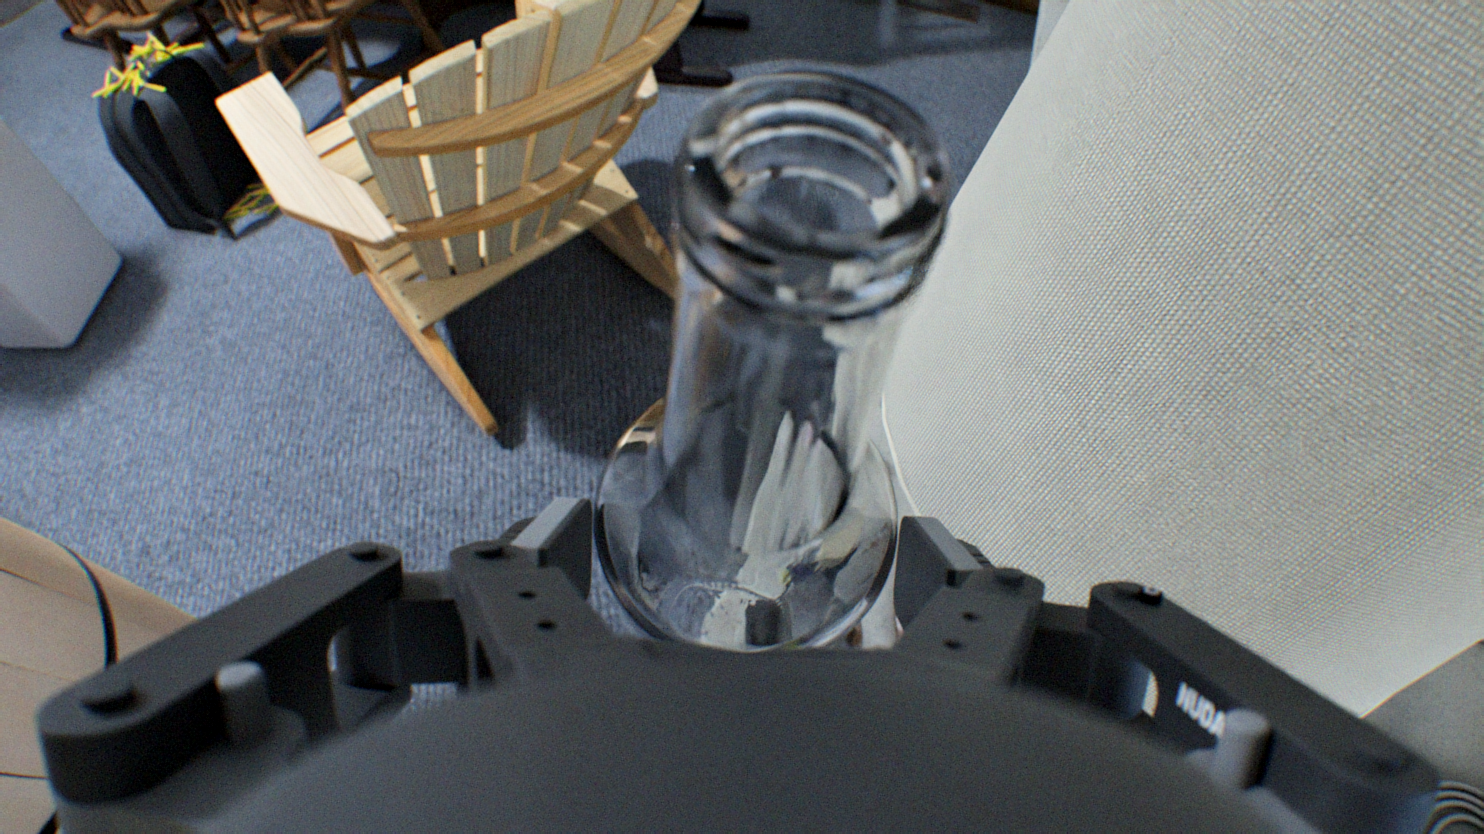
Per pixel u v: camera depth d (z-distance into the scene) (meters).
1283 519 0.148
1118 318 0.163
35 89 2.229
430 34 1.936
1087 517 0.190
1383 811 0.054
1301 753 0.062
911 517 0.151
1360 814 0.055
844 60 2.255
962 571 0.119
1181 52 0.133
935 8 2.485
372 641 0.100
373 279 1.563
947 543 0.134
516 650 0.065
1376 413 0.123
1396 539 0.136
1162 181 0.144
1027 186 0.190
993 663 0.072
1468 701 0.504
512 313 1.647
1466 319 0.105
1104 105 0.157
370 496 1.385
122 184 1.910
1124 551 0.185
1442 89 0.093
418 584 0.107
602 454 1.457
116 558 1.272
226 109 1.122
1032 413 0.196
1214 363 0.145
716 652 0.088
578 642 0.068
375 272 1.390
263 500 1.366
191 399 1.491
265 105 1.136
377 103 0.720
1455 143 0.095
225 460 1.411
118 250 1.752
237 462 1.410
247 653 0.070
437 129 0.802
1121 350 0.164
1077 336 0.176
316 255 1.740
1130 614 0.098
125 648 0.695
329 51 1.665
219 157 1.752
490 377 1.550
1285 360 0.132
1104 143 0.158
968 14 2.459
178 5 1.700
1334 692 0.184
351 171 1.362
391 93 0.714
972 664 0.072
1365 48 0.100
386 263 1.354
